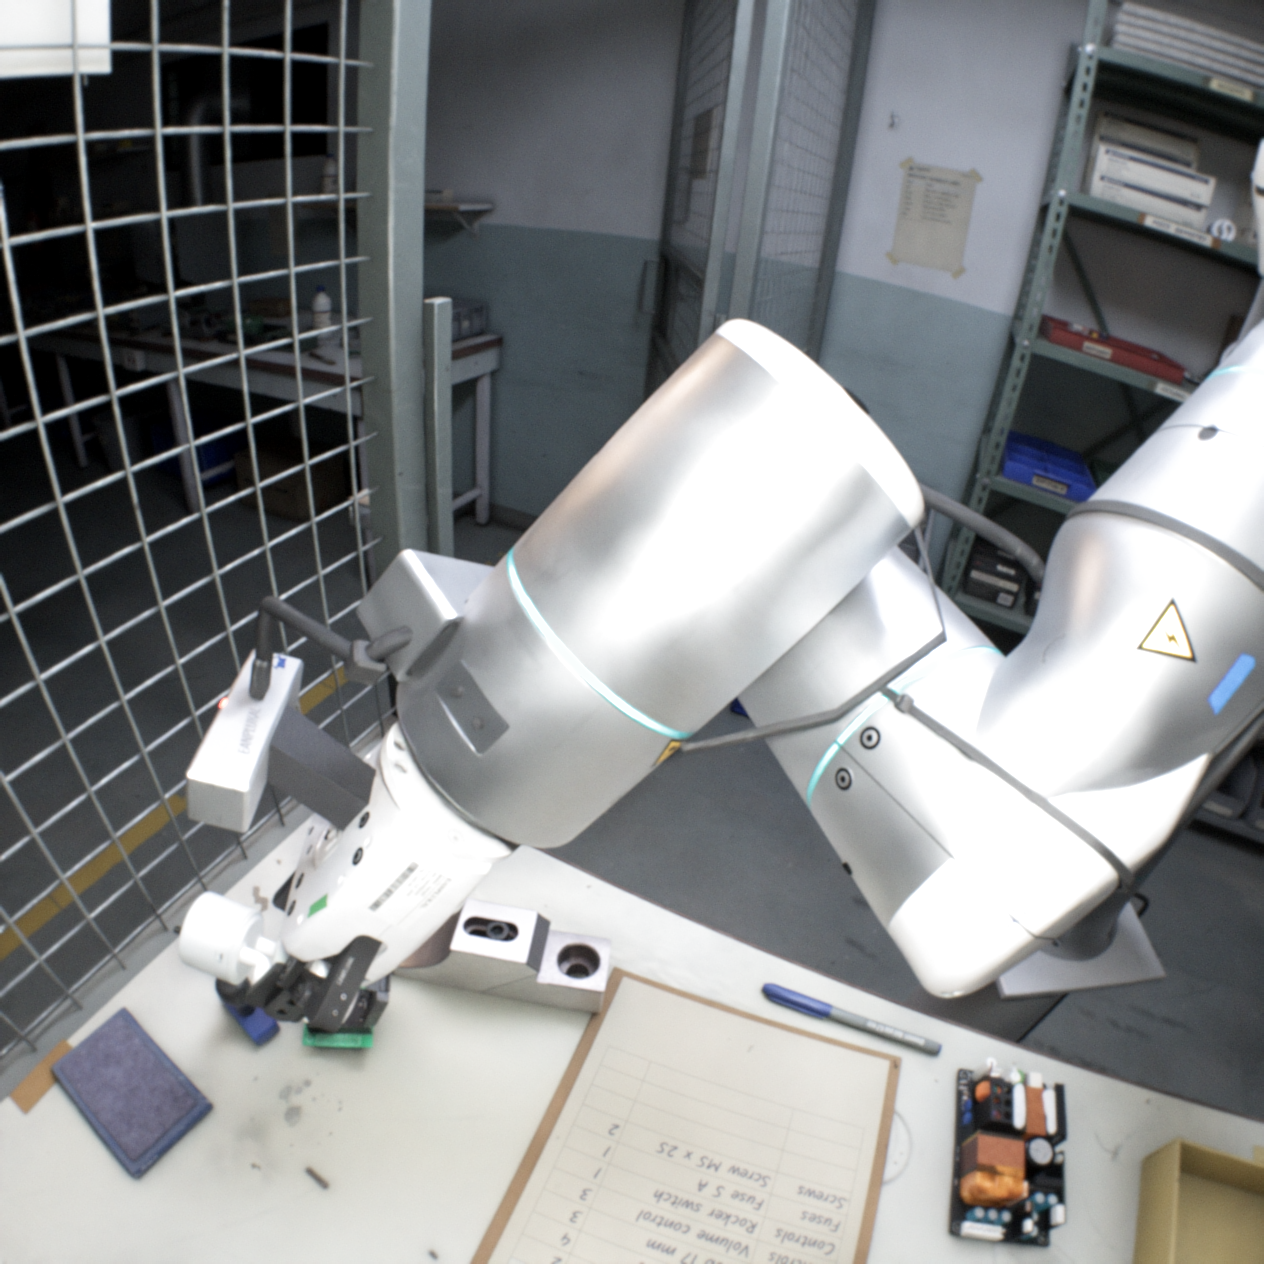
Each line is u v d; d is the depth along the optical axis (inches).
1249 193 49.37
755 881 65.63
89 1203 12.31
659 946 21.24
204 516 17.96
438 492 25.68
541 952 18.63
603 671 9.08
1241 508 7.11
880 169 70.21
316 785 11.15
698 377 8.76
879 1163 15.48
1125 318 65.00
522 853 23.84
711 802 73.77
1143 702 7.45
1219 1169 13.39
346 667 10.10
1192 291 59.79
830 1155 15.69
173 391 103.35
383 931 10.90
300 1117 15.53
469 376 101.05
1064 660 8.17
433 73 86.86
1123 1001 53.79
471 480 119.97
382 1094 16.45
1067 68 53.95
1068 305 67.61
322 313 96.04
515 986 18.78
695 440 8.47
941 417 81.01
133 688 78.93
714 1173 15.31
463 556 111.32
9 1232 11.05
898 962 58.43
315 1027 17.01
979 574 72.79
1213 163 52.33
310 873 11.90
